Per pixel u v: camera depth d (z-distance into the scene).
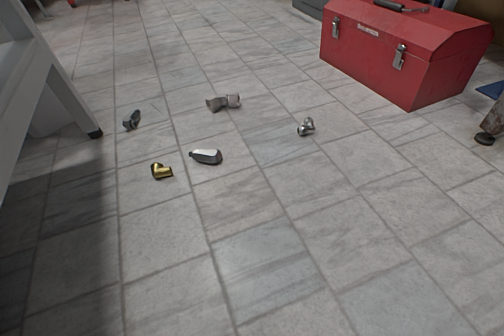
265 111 0.667
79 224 0.465
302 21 1.116
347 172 0.514
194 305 0.364
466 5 0.919
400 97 0.634
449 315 0.338
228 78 0.798
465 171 0.501
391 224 0.432
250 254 0.410
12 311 0.369
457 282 0.365
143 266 0.406
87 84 0.834
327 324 0.340
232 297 0.369
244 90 0.744
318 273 0.385
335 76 0.772
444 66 0.565
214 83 0.782
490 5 0.853
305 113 0.652
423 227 0.425
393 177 0.500
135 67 0.896
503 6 0.821
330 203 0.467
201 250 0.419
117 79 0.843
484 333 0.322
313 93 0.714
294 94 0.715
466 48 0.555
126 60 0.943
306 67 0.820
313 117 0.640
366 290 0.365
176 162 0.559
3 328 0.354
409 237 0.415
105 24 1.264
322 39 0.807
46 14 1.380
